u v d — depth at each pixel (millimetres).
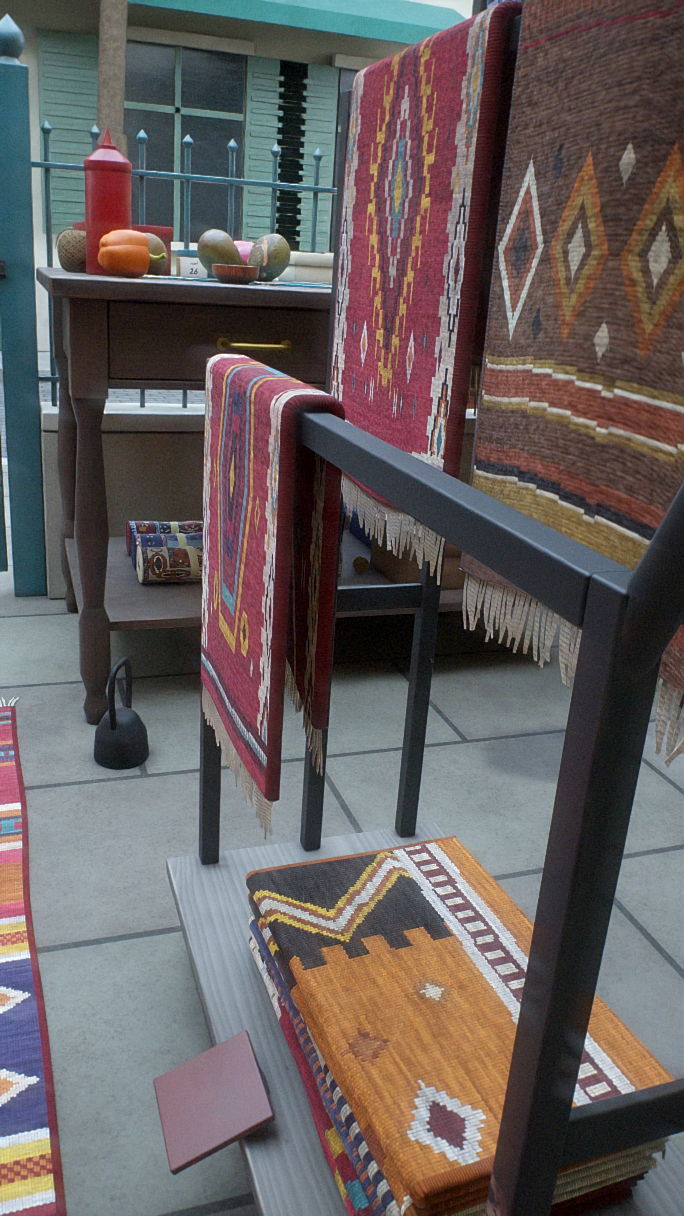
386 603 1108
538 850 1453
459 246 662
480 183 636
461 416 688
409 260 744
